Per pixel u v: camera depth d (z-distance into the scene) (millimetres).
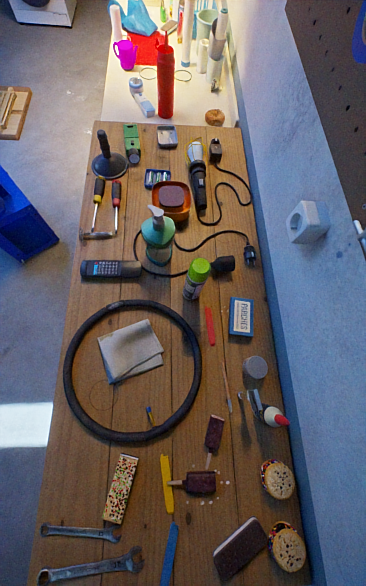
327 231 433
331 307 422
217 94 1042
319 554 453
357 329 366
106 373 577
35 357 1415
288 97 569
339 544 403
